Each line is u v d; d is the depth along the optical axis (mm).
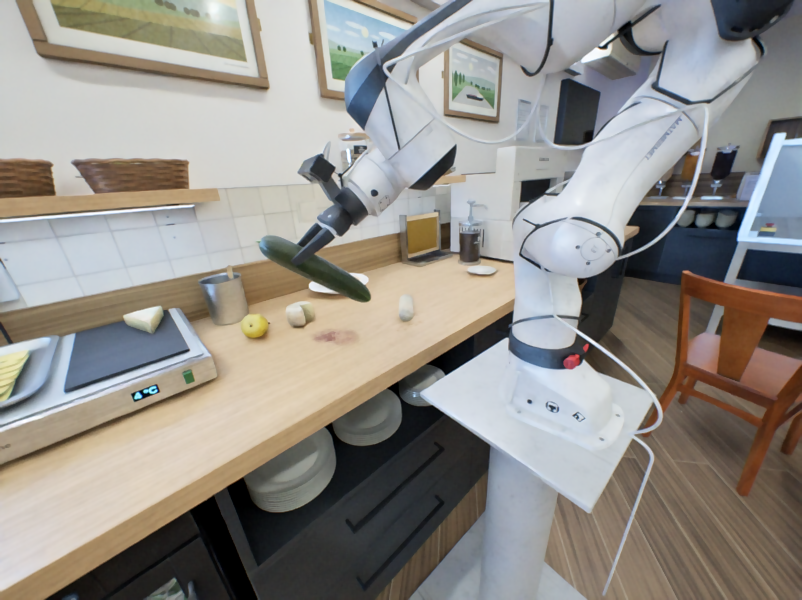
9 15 635
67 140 728
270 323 939
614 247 390
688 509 1216
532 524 671
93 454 497
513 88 1887
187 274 954
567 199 424
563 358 525
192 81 856
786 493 1255
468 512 1250
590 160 434
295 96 1047
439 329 844
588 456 485
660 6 368
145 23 760
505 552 734
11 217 597
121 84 765
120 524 391
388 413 897
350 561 789
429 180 441
